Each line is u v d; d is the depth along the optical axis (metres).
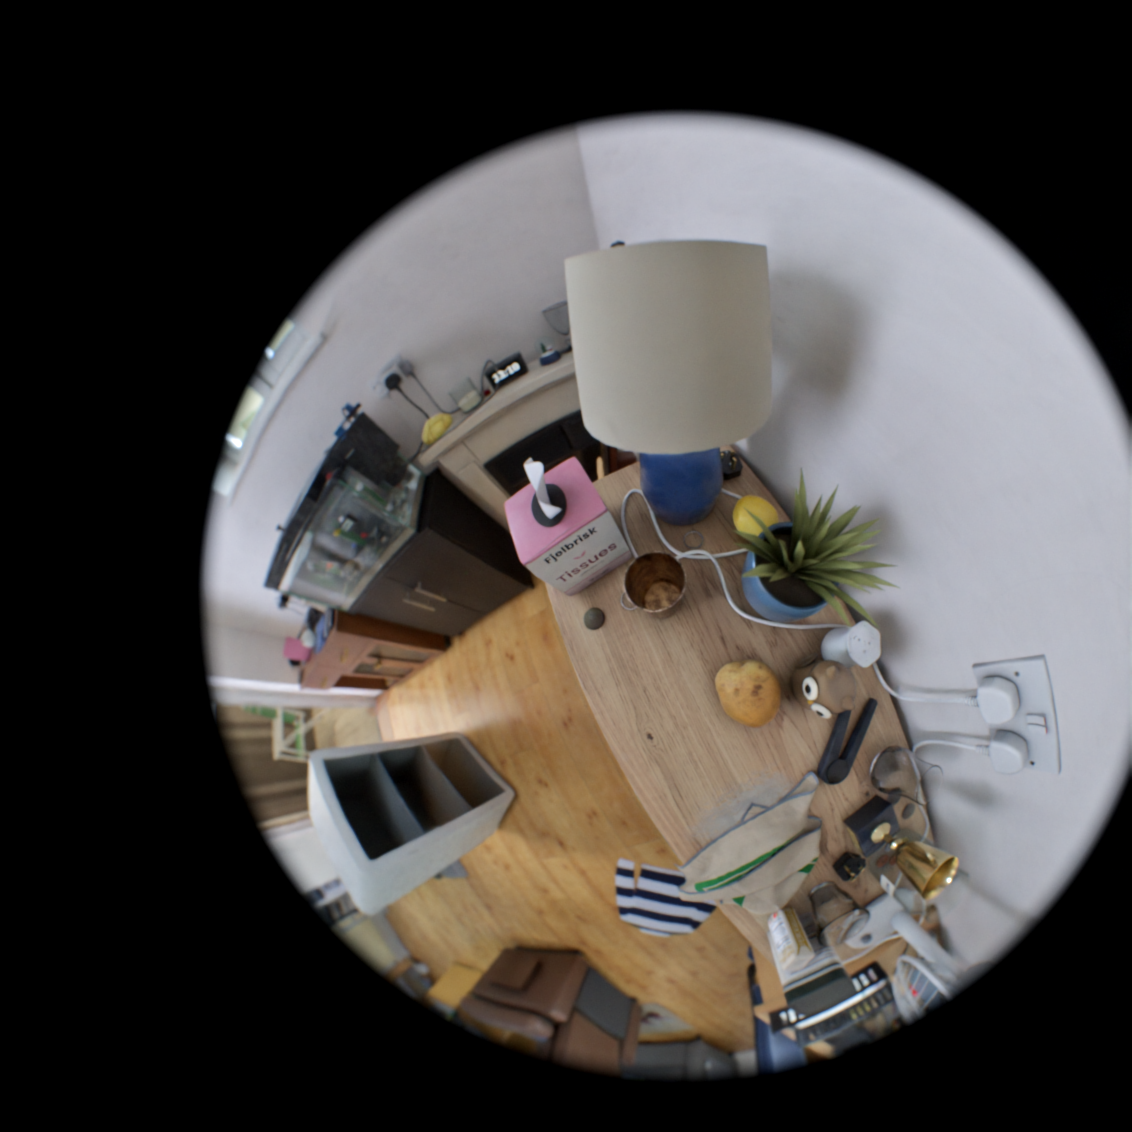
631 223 0.158
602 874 0.787
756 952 0.296
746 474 0.406
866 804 0.244
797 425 0.273
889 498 0.205
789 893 0.192
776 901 0.183
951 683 0.189
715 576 0.356
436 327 0.249
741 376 0.136
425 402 0.412
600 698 0.316
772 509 0.324
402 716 1.009
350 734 0.913
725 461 0.390
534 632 1.158
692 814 0.266
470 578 0.844
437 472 0.608
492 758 0.970
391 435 0.400
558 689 1.079
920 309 0.060
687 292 0.077
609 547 0.310
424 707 1.037
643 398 0.142
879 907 0.153
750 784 0.276
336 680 0.531
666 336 0.102
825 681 0.221
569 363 0.489
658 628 0.339
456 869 0.648
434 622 0.895
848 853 0.217
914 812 0.226
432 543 0.587
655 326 0.096
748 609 0.342
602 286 0.073
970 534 0.129
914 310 0.064
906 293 0.058
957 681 0.180
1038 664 0.075
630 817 0.899
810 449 0.279
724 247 0.054
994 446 0.076
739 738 0.295
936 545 0.171
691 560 0.364
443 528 0.611
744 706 0.246
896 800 0.238
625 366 0.122
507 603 1.207
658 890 0.753
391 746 0.527
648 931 0.638
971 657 0.157
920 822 0.217
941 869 0.089
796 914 0.177
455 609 0.931
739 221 0.087
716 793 0.275
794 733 0.293
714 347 0.112
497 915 0.590
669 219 0.122
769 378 0.158
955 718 0.186
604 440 0.190
